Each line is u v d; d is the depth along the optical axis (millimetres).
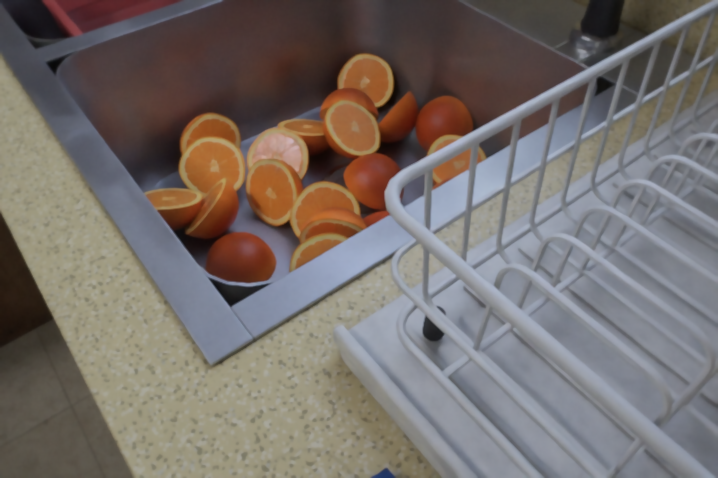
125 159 687
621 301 336
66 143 493
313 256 573
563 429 286
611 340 232
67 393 1339
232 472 312
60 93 542
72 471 1220
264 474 311
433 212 432
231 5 670
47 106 529
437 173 674
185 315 375
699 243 397
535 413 237
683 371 331
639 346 345
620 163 403
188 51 668
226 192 623
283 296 383
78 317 380
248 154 700
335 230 585
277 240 656
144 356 360
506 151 477
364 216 679
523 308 364
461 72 695
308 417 332
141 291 393
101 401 340
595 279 346
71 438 1268
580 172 464
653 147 426
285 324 374
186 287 390
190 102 706
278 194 651
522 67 619
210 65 695
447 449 294
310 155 736
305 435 325
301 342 365
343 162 743
